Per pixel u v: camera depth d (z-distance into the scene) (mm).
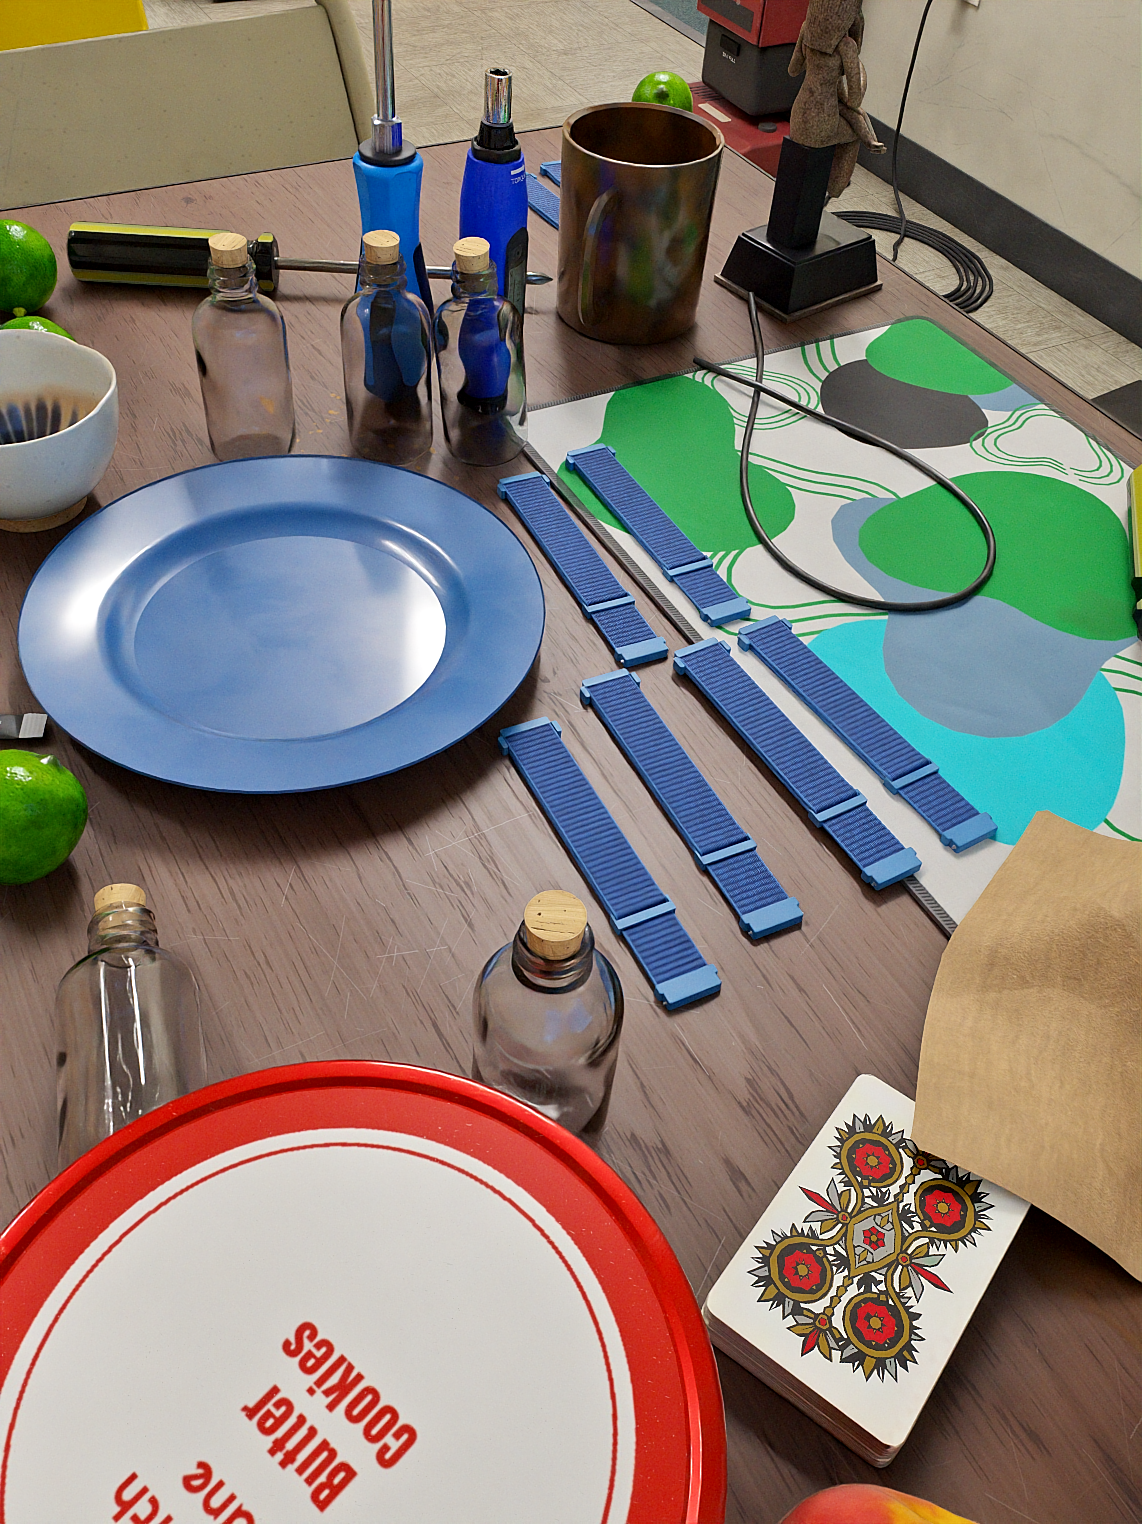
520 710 505
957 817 474
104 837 449
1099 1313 358
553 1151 305
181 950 420
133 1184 293
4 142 916
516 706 506
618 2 3347
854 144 704
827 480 621
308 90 1018
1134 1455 334
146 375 650
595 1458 260
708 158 640
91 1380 264
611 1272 286
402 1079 314
